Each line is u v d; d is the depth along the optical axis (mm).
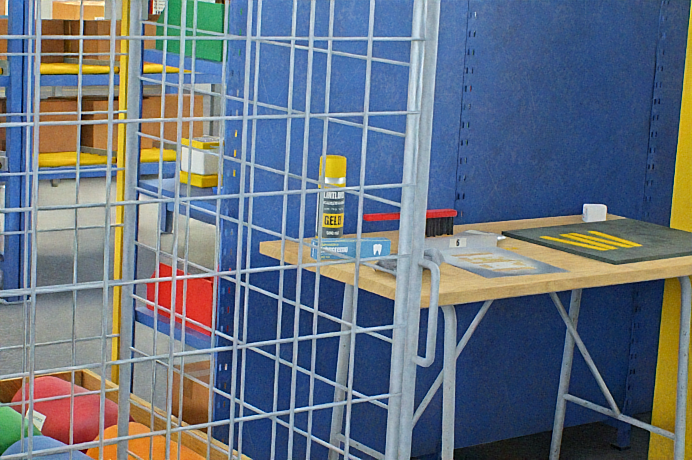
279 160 4063
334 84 4122
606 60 4693
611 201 4815
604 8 4649
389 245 3816
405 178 2235
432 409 4534
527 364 4729
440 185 4399
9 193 6401
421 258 2230
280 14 3984
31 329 1897
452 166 4413
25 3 6292
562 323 4785
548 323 4750
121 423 2966
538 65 4535
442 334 4505
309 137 4106
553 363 4793
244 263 4057
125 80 4244
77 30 6971
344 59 4127
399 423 2300
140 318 4416
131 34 2835
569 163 4680
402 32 4223
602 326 4892
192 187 4320
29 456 1926
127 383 2954
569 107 4638
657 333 5049
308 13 4034
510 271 3744
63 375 4361
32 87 6375
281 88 4027
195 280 4225
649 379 5067
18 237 6459
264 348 4143
